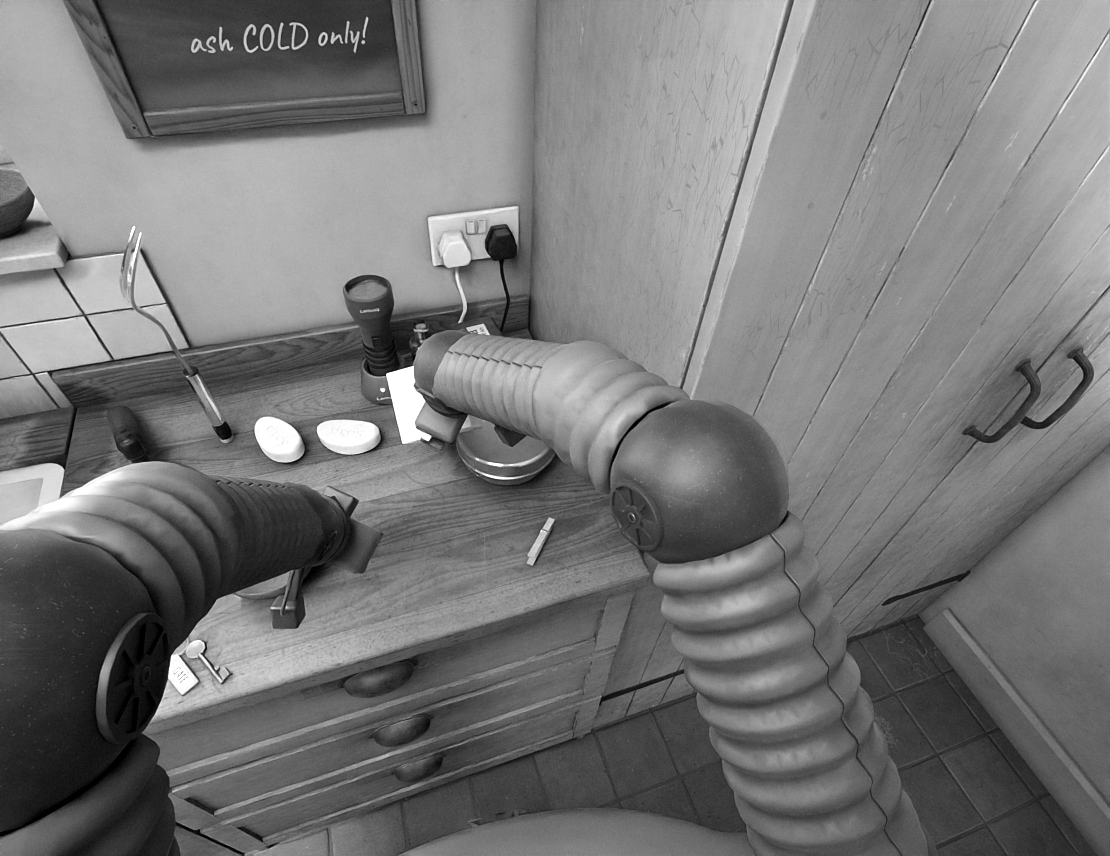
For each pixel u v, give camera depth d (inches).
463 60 32.25
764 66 16.93
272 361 41.02
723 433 11.94
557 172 33.82
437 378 21.01
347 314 41.11
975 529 51.86
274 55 29.16
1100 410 41.10
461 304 43.27
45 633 6.84
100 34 26.37
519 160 37.18
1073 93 19.86
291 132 32.12
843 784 11.94
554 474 37.12
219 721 31.00
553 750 59.62
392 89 31.81
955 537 51.65
